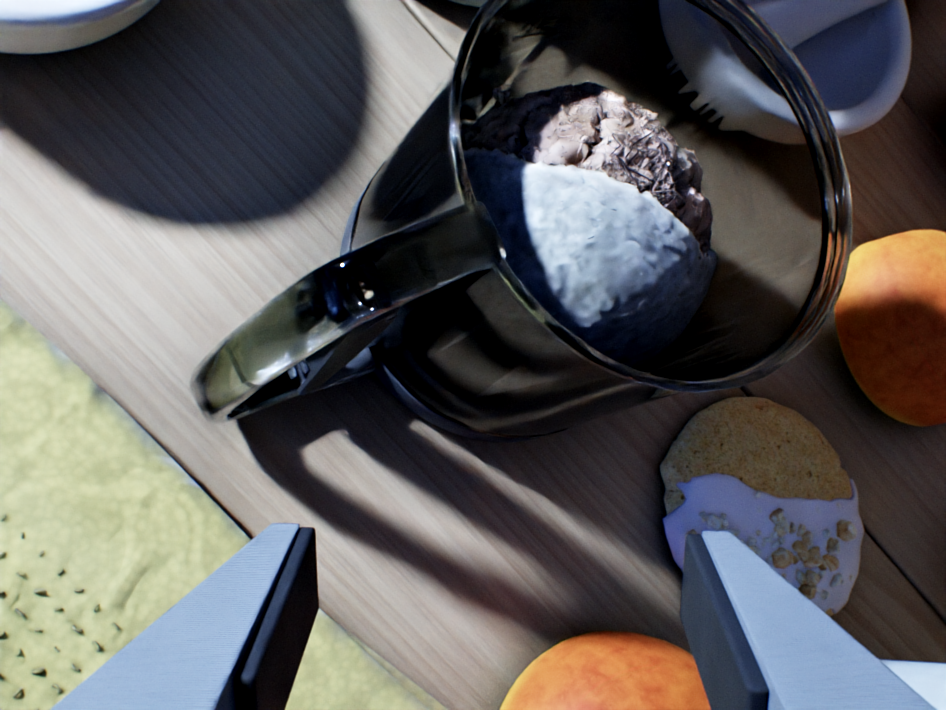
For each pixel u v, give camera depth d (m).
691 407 0.333
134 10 0.242
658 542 0.316
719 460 0.318
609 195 0.215
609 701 0.255
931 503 0.368
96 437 0.243
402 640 0.275
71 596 0.234
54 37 0.235
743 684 0.092
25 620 0.230
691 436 0.320
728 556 0.114
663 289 0.224
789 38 0.338
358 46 0.311
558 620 0.295
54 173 0.264
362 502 0.279
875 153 0.398
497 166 0.221
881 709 0.086
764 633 0.098
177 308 0.270
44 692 0.228
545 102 0.235
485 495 0.295
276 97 0.296
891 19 0.353
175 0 0.289
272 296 0.281
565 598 0.298
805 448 0.334
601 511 0.310
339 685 0.253
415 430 0.290
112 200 0.269
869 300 0.341
